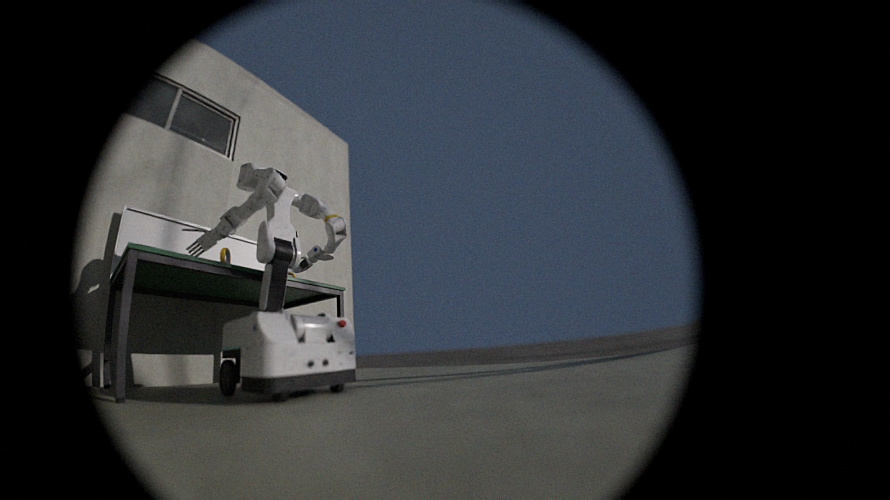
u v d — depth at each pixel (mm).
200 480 361
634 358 1574
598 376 1105
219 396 1310
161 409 917
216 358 2177
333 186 3815
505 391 1032
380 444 535
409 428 639
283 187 1467
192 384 1970
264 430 668
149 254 1181
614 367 1312
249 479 378
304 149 3469
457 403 890
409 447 507
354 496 329
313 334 1262
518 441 479
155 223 1883
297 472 408
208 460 447
